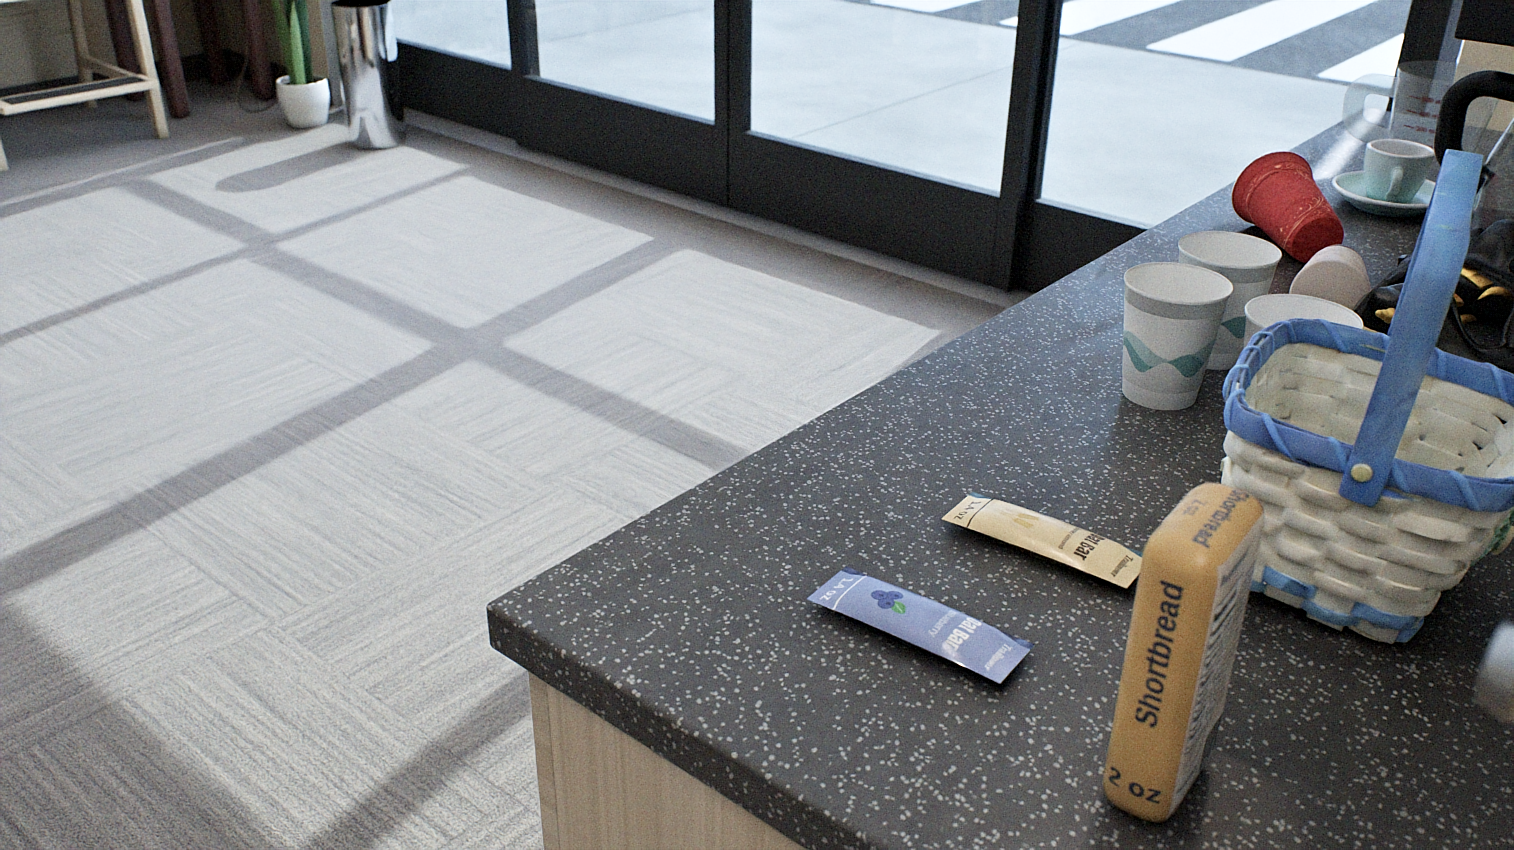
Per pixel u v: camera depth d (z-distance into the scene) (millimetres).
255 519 2492
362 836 1794
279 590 2292
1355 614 709
